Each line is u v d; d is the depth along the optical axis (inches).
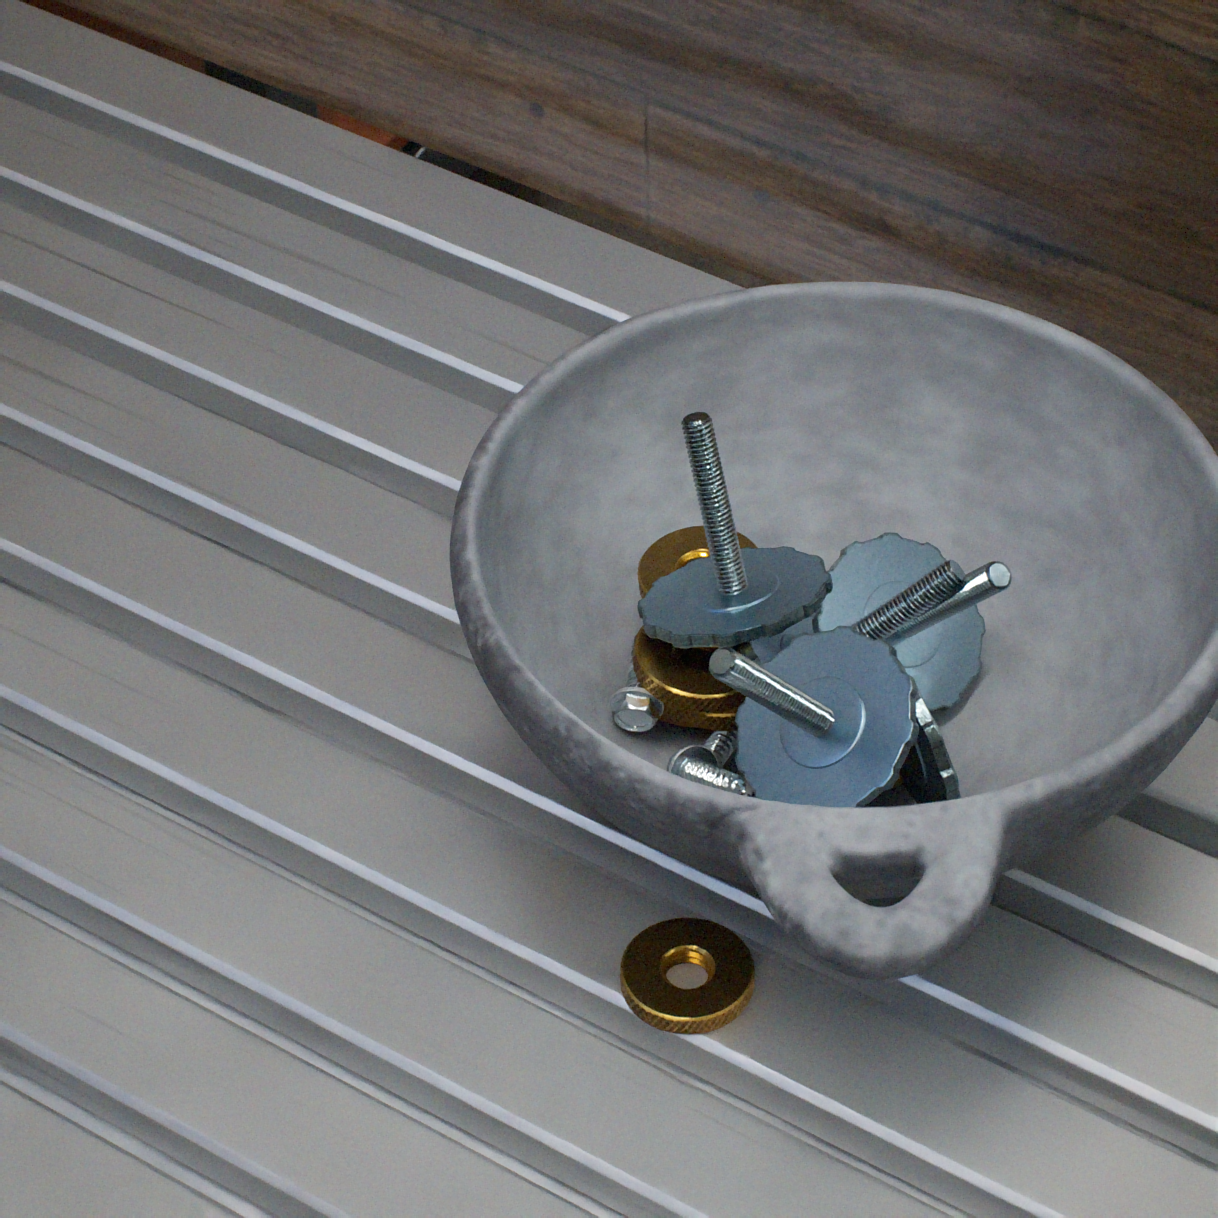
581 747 22.95
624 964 24.50
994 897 25.68
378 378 29.55
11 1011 24.45
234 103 32.51
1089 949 25.45
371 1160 23.49
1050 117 27.46
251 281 30.63
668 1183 23.34
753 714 24.47
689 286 30.46
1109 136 27.24
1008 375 26.41
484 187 31.53
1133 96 26.85
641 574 25.91
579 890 25.27
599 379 26.04
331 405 29.29
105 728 26.50
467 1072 24.04
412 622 27.77
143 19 33.18
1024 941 24.90
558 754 23.17
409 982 24.64
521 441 25.43
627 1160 23.48
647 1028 24.51
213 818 26.15
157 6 32.94
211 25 32.66
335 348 29.85
